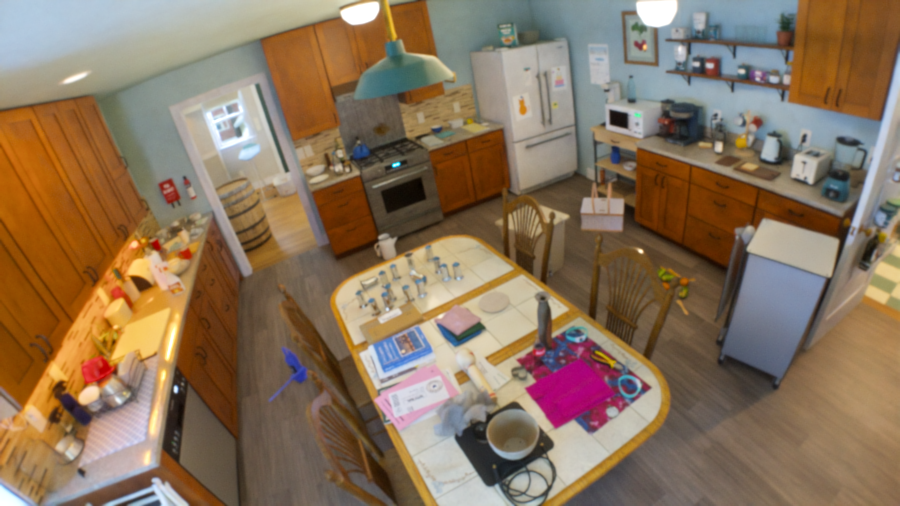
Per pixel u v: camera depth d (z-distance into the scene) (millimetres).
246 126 7118
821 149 2179
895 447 1449
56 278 1529
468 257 2520
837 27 1668
